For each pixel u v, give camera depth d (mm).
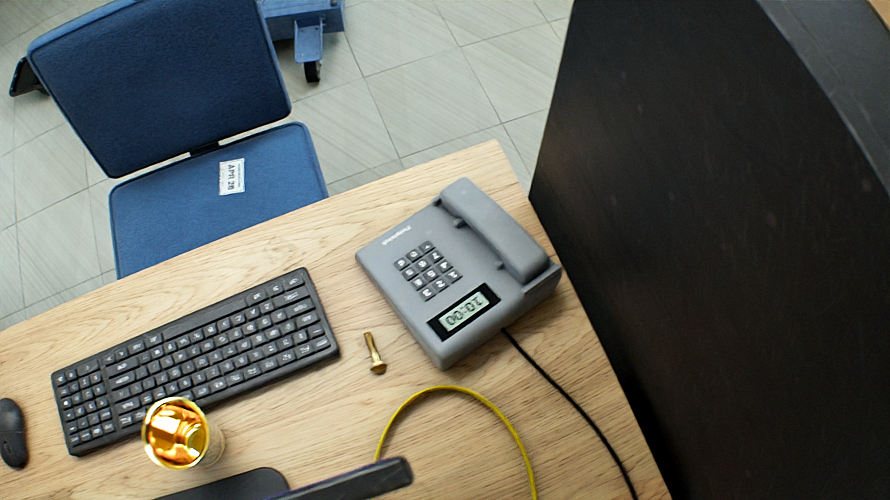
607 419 830
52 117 1903
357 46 1984
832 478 442
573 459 810
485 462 809
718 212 518
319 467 804
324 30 1898
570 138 774
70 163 1829
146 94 1104
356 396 842
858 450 400
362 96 1908
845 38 357
